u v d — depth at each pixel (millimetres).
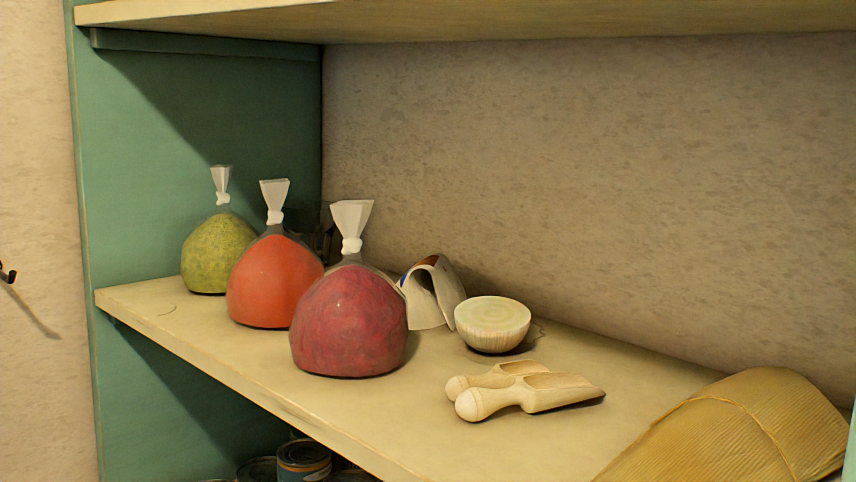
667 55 695
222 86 968
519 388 581
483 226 893
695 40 674
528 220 842
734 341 685
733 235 673
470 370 676
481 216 893
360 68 1019
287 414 603
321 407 589
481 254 902
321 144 1108
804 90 613
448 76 902
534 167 825
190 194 962
